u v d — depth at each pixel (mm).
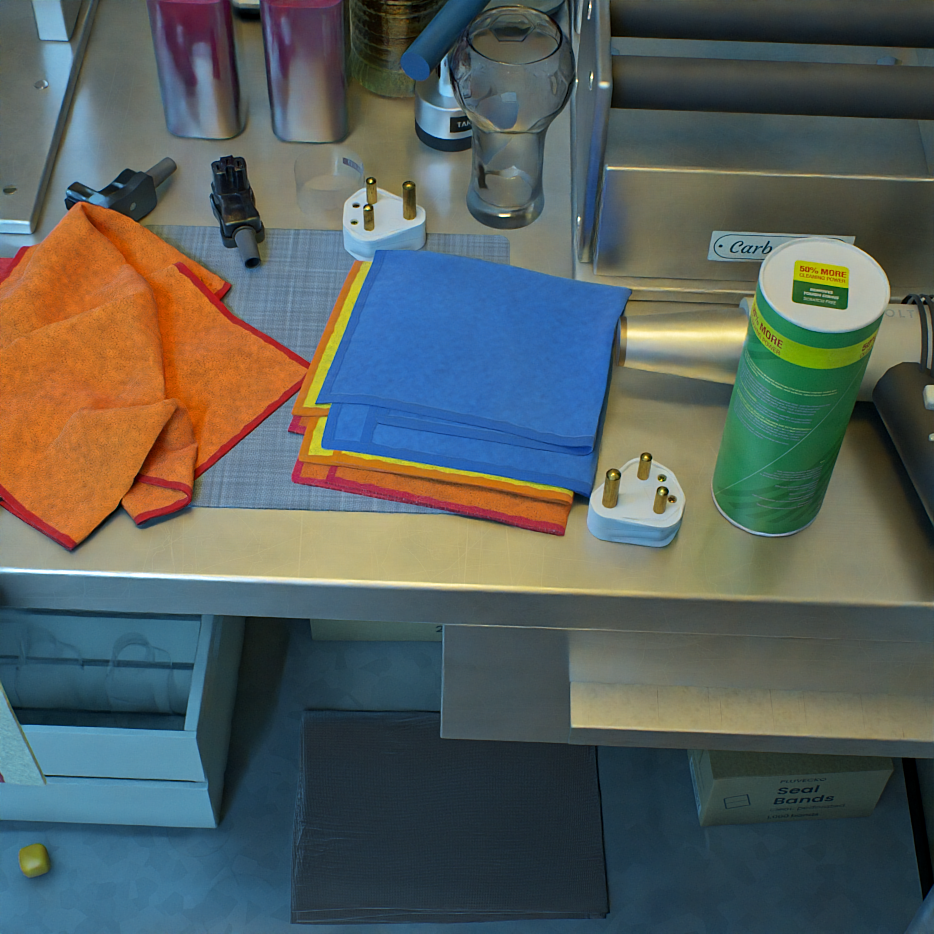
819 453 896
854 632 949
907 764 1775
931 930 1376
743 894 1535
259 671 1673
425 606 943
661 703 1003
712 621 945
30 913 1510
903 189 997
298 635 1701
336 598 939
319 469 972
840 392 856
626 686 1010
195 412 997
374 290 1048
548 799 1584
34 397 987
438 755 1609
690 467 984
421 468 964
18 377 997
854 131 1159
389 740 1613
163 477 957
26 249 1076
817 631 950
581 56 1113
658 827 1576
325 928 1507
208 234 1096
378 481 965
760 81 980
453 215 1115
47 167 1122
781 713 1001
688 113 1167
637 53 1208
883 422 1009
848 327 814
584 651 983
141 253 1069
